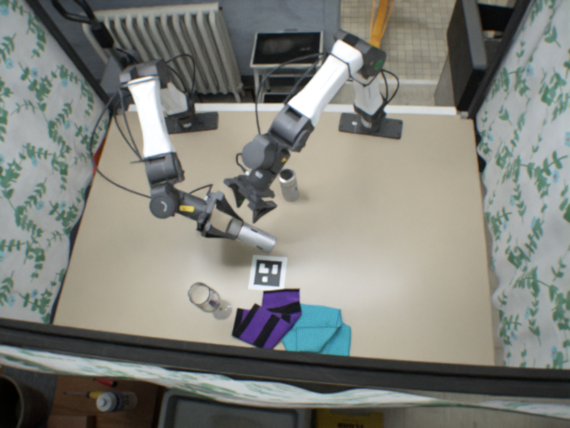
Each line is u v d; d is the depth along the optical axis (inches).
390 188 47.25
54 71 44.21
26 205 42.12
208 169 51.07
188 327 43.69
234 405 44.19
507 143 39.39
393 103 94.43
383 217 45.98
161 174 37.08
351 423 64.99
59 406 59.39
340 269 44.26
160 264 46.88
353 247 45.04
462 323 40.59
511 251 37.32
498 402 34.63
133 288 46.12
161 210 35.24
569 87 28.13
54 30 41.90
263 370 11.48
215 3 73.04
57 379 60.94
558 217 29.10
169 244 47.73
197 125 53.39
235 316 43.54
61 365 16.25
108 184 52.00
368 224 45.87
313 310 41.99
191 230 48.09
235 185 37.52
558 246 30.01
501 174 41.41
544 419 66.05
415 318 41.35
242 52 90.75
